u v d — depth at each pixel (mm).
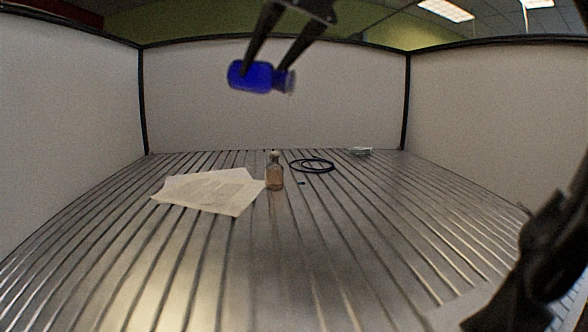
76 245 294
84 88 483
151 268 289
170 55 840
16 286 142
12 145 227
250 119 993
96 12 2320
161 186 604
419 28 3343
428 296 229
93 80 522
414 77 938
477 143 603
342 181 652
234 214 461
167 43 801
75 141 471
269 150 1028
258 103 972
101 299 203
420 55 853
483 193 537
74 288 203
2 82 164
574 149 204
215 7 2984
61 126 402
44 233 296
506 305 112
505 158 476
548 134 294
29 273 182
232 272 297
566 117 219
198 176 681
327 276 291
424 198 526
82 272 237
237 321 216
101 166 614
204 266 304
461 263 275
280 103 983
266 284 278
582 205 56
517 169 427
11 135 221
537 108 321
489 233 336
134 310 214
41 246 255
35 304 139
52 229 318
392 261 310
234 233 394
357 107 1025
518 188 422
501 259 253
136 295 229
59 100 378
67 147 435
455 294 223
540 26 1271
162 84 882
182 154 968
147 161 862
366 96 1010
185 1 2860
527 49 297
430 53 780
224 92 937
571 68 159
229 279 283
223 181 642
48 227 320
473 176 632
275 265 315
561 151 252
